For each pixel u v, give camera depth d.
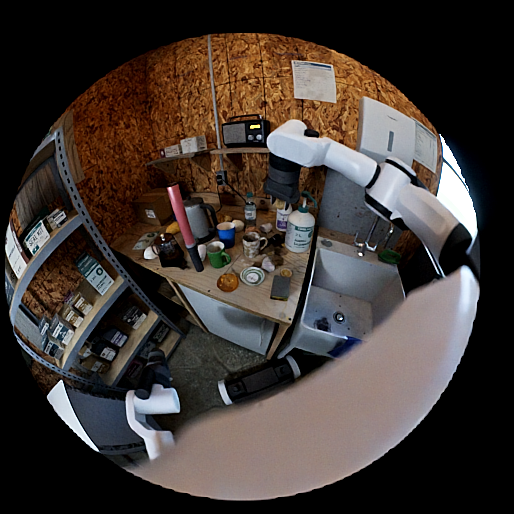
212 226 0.861
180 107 0.672
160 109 0.699
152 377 0.276
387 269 0.666
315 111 0.485
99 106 0.338
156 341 1.156
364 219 0.772
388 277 0.688
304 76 0.338
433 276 0.390
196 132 0.806
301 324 0.538
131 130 0.703
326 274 0.901
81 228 0.613
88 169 0.575
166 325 1.245
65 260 0.615
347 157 0.227
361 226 0.812
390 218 0.218
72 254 0.661
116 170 0.775
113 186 0.810
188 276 0.672
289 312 0.526
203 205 0.705
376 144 0.391
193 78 0.475
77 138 0.369
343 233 0.905
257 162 0.841
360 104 0.314
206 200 1.198
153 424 0.653
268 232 0.838
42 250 0.250
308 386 0.052
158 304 1.457
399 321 0.059
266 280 0.632
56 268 0.553
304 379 1.013
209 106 0.638
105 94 0.289
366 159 0.211
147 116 0.738
